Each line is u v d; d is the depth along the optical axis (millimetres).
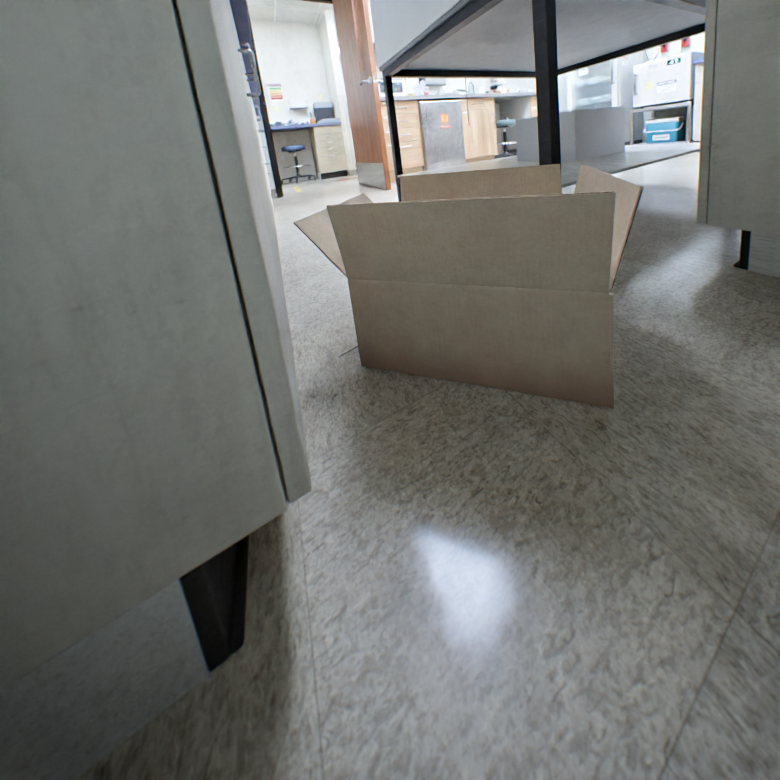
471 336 438
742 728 180
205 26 187
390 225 425
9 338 158
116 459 184
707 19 669
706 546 257
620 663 207
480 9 865
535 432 372
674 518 278
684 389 406
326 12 4308
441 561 267
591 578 247
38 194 159
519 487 316
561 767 175
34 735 177
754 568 242
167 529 201
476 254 400
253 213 210
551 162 736
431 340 462
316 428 412
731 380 411
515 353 420
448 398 435
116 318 178
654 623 221
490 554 268
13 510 165
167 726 203
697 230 942
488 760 180
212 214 197
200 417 204
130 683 198
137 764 191
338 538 292
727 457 321
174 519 202
